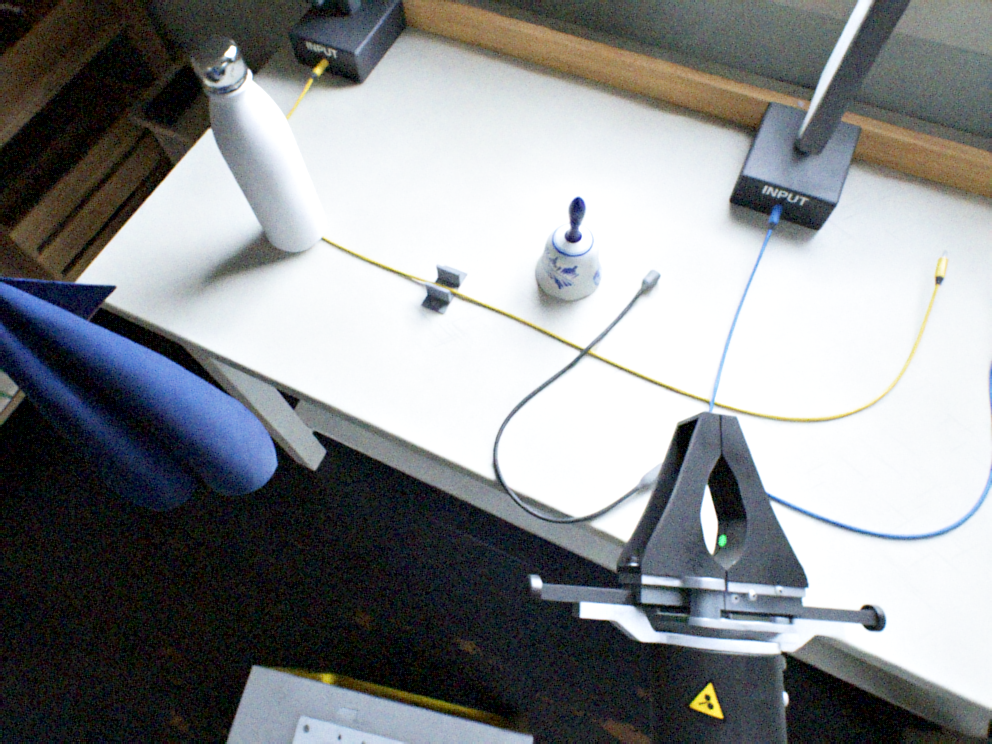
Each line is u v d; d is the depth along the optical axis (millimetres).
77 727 1230
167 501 531
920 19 737
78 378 409
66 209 1389
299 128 866
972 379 670
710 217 774
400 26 925
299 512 1392
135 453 467
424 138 849
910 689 1067
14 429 1506
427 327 725
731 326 705
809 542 607
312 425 1316
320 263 769
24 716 1243
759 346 697
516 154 830
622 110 855
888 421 655
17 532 1399
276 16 1227
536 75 890
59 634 1305
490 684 1232
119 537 1385
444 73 900
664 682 279
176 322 742
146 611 1317
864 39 562
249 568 1345
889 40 786
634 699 1210
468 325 724
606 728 1192
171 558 1361
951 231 751
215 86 570
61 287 377
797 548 605
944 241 745
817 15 799
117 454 454
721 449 311
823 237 755
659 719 278
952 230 751
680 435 333
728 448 312
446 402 685
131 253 788
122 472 472
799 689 1206
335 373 705
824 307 714
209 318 743
